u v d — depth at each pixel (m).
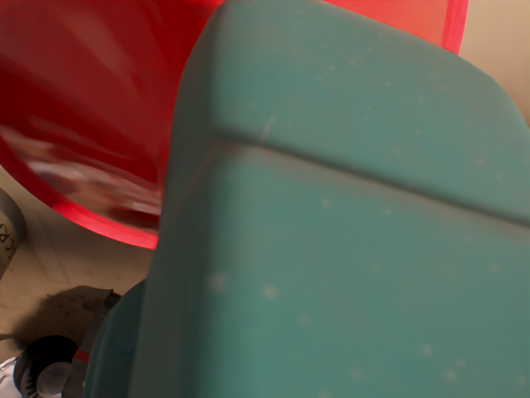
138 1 0.080
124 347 0.064
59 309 0.502
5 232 0.402
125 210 0.099
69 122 0.092
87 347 0.404
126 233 0.161
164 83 0.074
